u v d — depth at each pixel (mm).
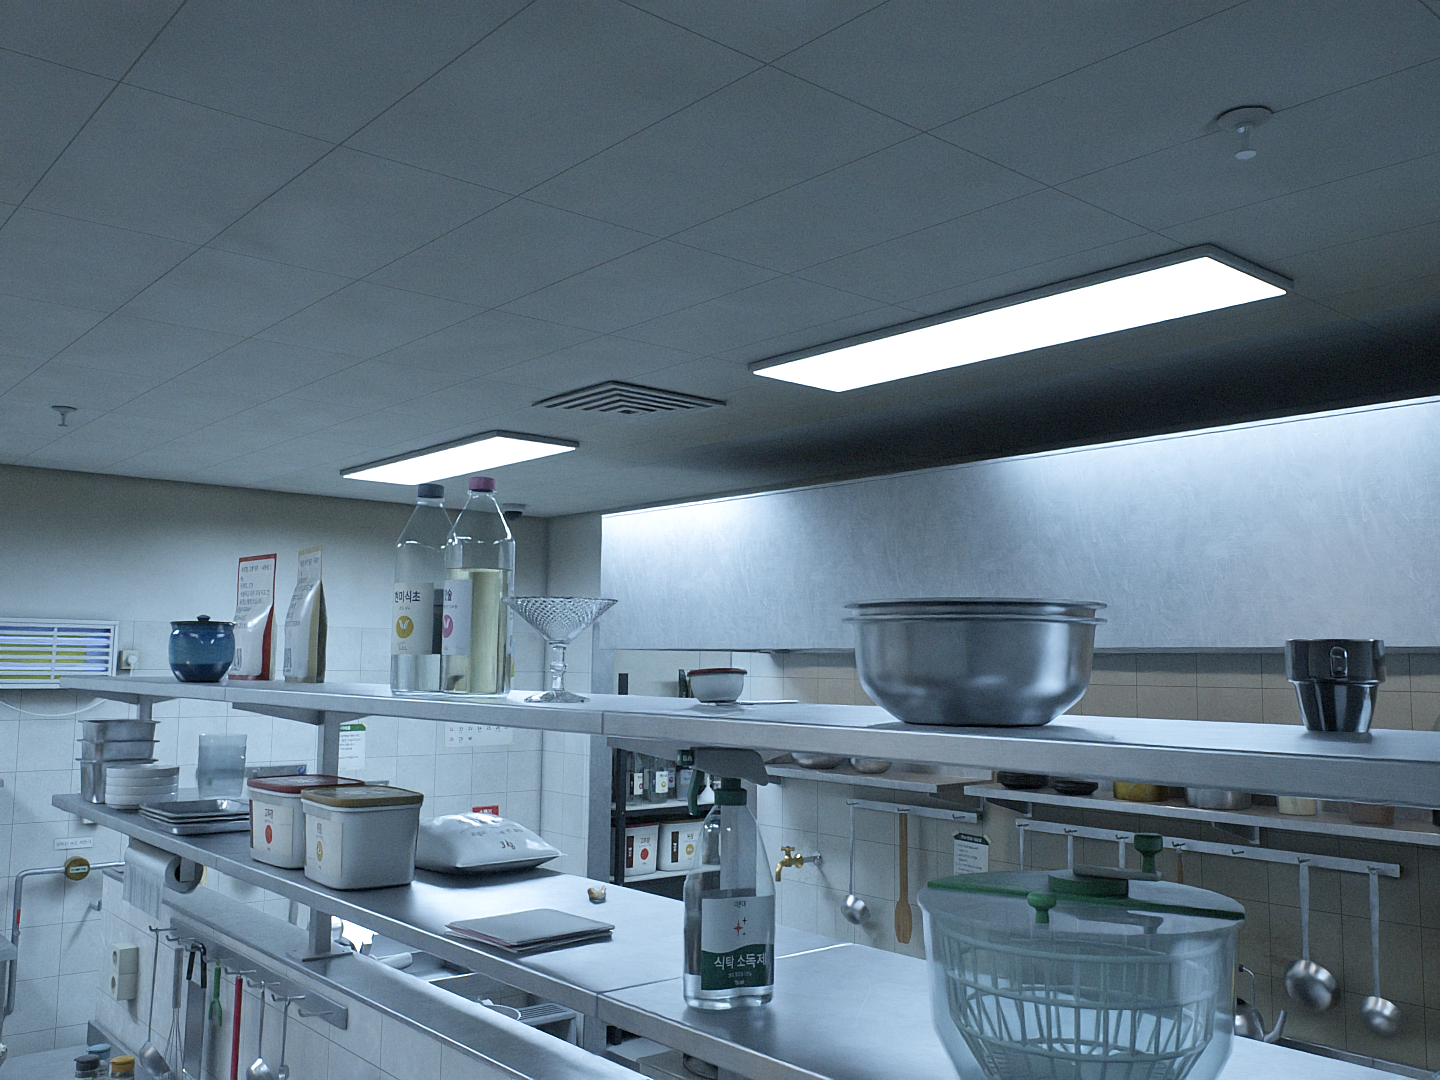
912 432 4013
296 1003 2245
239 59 1564
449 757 6054
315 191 2004
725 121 1728
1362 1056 3206
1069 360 3048
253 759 5443
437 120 1735
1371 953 3284
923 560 3453
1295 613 2656
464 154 1851
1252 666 3590
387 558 5920
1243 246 2212
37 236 2233
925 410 3665
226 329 2852
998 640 1042
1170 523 2894
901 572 3511
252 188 1994
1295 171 1876
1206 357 3002
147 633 5197
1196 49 1510
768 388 3398
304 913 5539
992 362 3078
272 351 3052
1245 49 1508
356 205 2064
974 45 1508
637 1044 6076
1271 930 3489
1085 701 3999
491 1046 1792
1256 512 2739
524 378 3312
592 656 6113
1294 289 2457
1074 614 1071
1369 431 2569
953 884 1113
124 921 3083
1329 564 2610
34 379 3390
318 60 1565
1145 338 2837
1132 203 2014
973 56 1535
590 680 6117
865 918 4564
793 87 1624
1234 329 2752
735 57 1545
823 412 3712
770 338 2877
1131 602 2955
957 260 2308
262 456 4641
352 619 5785
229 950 2514
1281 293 2396
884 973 1432
